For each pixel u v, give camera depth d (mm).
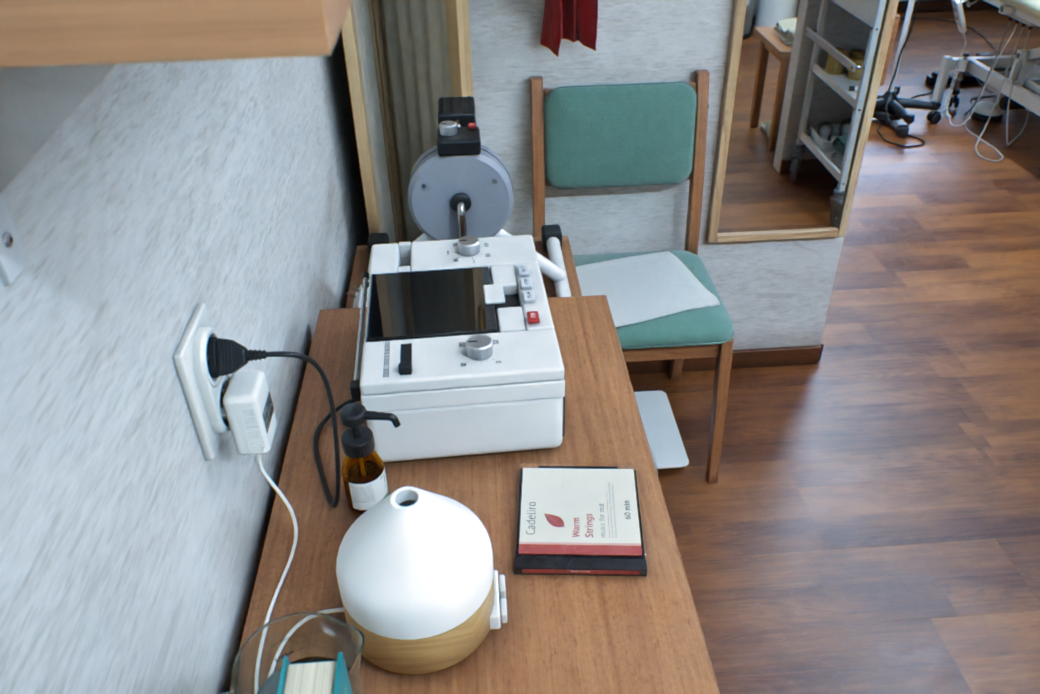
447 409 882
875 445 2142
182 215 701
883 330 2561
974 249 2959
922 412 2244
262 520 893
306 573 804
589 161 1928
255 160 945
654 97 1879
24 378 447
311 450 946
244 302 870
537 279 1014
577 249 2169
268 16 265
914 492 2005
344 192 1575
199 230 742
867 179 3450
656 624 751
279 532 847
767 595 1769
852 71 1930
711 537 1902
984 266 2862
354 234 1673
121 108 591
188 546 673
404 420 884
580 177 1950
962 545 1870
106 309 550
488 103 1933
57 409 480
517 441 917
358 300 1304
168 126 680
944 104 4149
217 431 727
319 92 1371
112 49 268
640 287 1891
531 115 1898
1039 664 1626
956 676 1608
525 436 914
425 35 1560
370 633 683
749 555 1857
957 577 1799
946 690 1585
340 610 746
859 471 2066
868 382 2353
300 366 1118
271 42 270
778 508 1970
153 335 626
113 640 534
